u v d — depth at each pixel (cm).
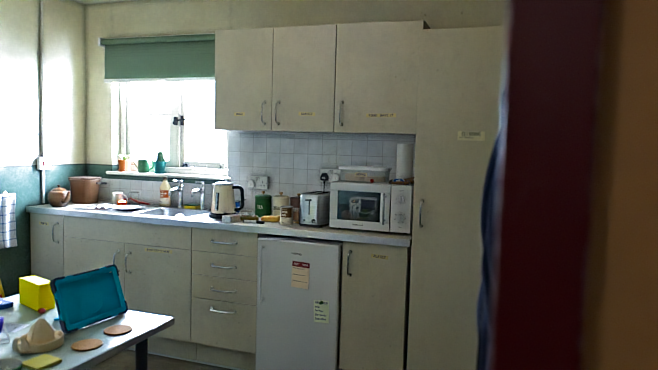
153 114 392.8
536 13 38.5
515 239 39.9
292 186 346.2
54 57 370.6
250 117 320.6
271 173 350.7
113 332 173.0
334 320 285.3
